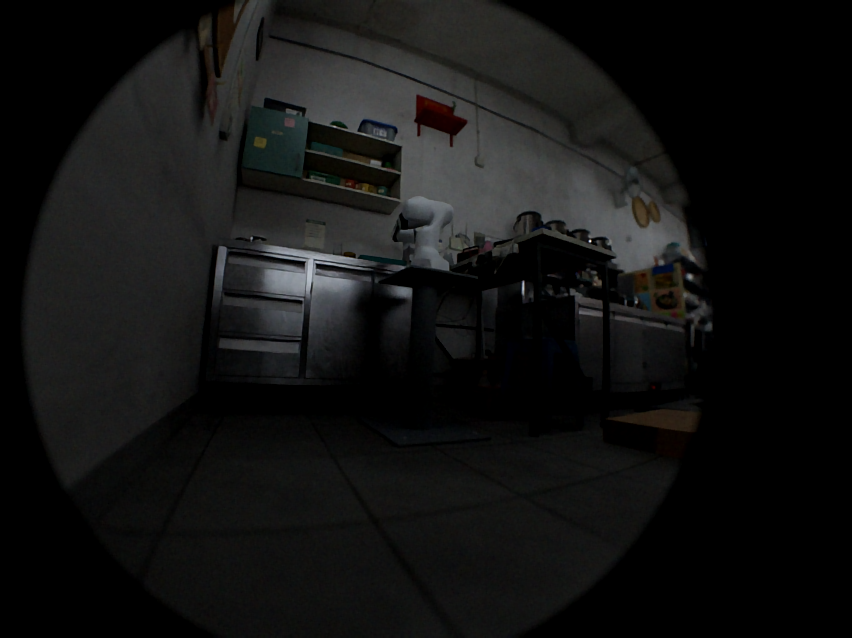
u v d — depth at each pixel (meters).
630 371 2.157
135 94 0.464
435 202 1.432
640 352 2.221
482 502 0.687
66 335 0.385
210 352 1.412
